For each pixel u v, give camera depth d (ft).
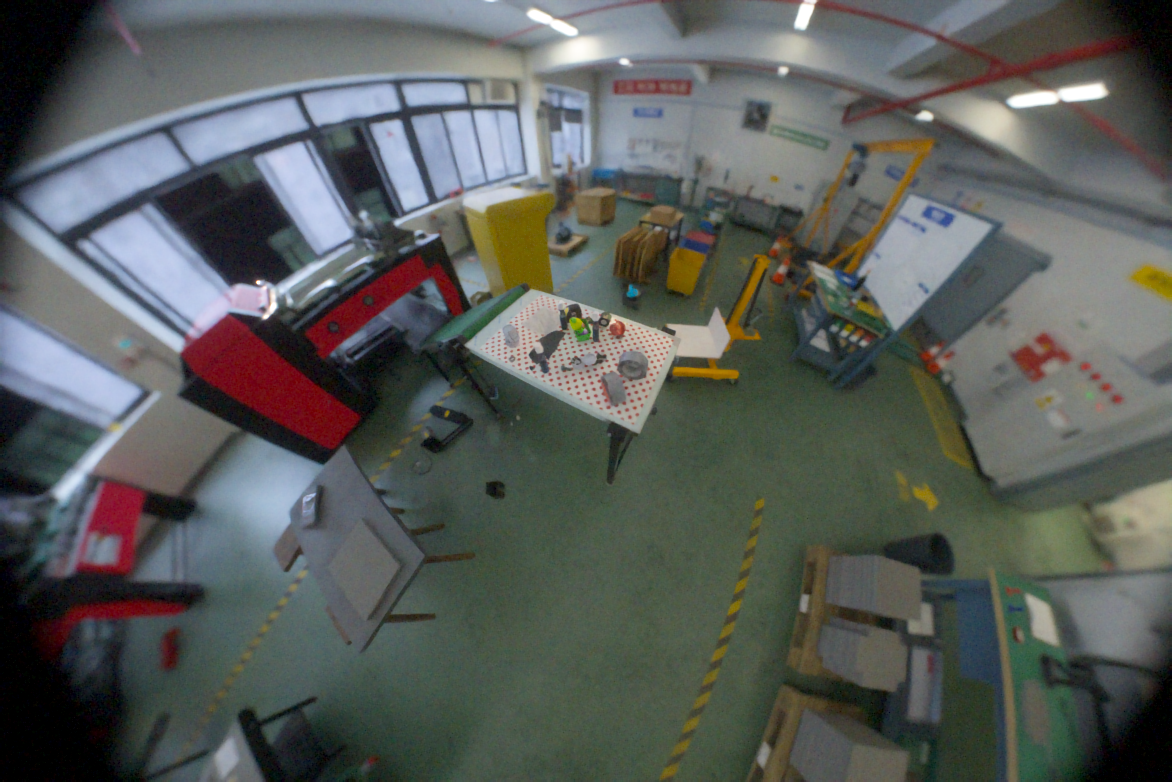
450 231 11.589
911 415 5.999
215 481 3.412
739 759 1.597
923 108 3.581
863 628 2.041
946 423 5.647
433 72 5.973
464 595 3.470
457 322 5.277
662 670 2.790
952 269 2.806
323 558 2.073
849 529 4.050
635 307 8.950
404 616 2.499
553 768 1.639
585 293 9.719
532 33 6.788
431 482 4.863
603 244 13.140
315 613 2.487
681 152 16.458
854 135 9.217
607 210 15.036
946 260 2.965
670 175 18.170
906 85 3.374
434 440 5.161
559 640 3.132
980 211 5.014
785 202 15.380
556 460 5.429
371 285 4.673
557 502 4.827
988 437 4.045
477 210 5.474
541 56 8.453
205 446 3.480
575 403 2.851
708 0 4.000
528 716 2.205
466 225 12.373
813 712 1.671
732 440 5.756
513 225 5.904
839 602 2.649
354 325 4.591
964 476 4.216
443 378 6.854
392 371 6.997
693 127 14.493
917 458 4.931
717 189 16.522
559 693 2.517
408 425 5.766
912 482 4.484
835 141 10.192
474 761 1.550
